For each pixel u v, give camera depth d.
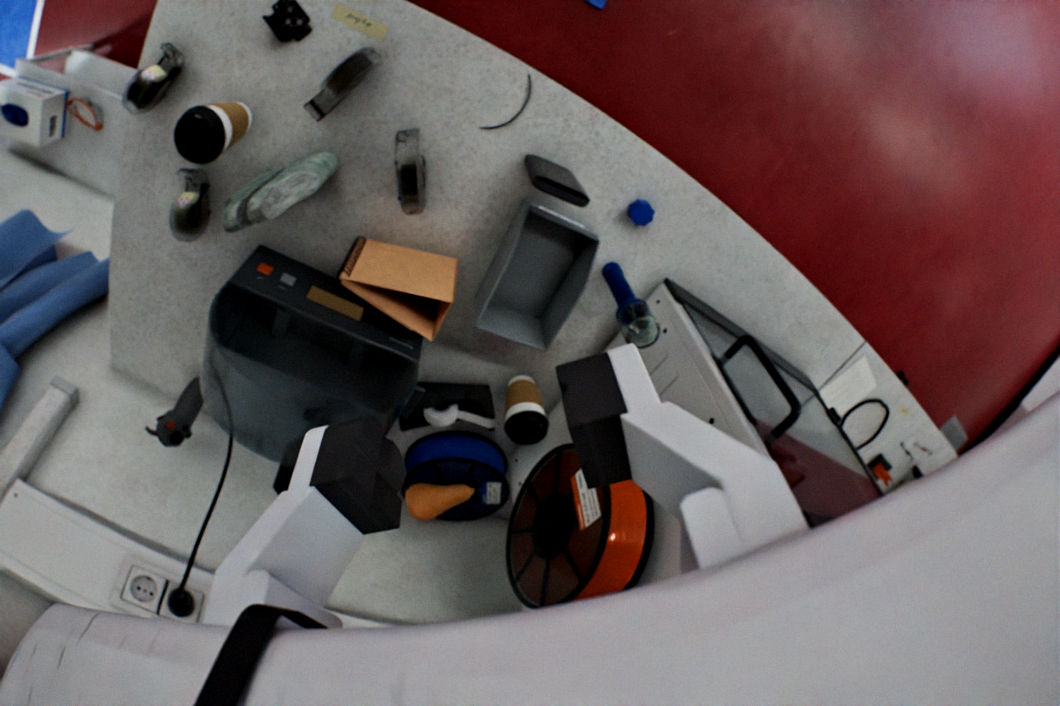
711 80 1.248
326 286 0.576
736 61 1.205
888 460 1.076
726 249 0.626
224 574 0.060
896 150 1.371
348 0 0.396
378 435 0.087
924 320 1.947
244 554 0.063
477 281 0.632
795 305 0.697
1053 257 1.720
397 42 0.434
